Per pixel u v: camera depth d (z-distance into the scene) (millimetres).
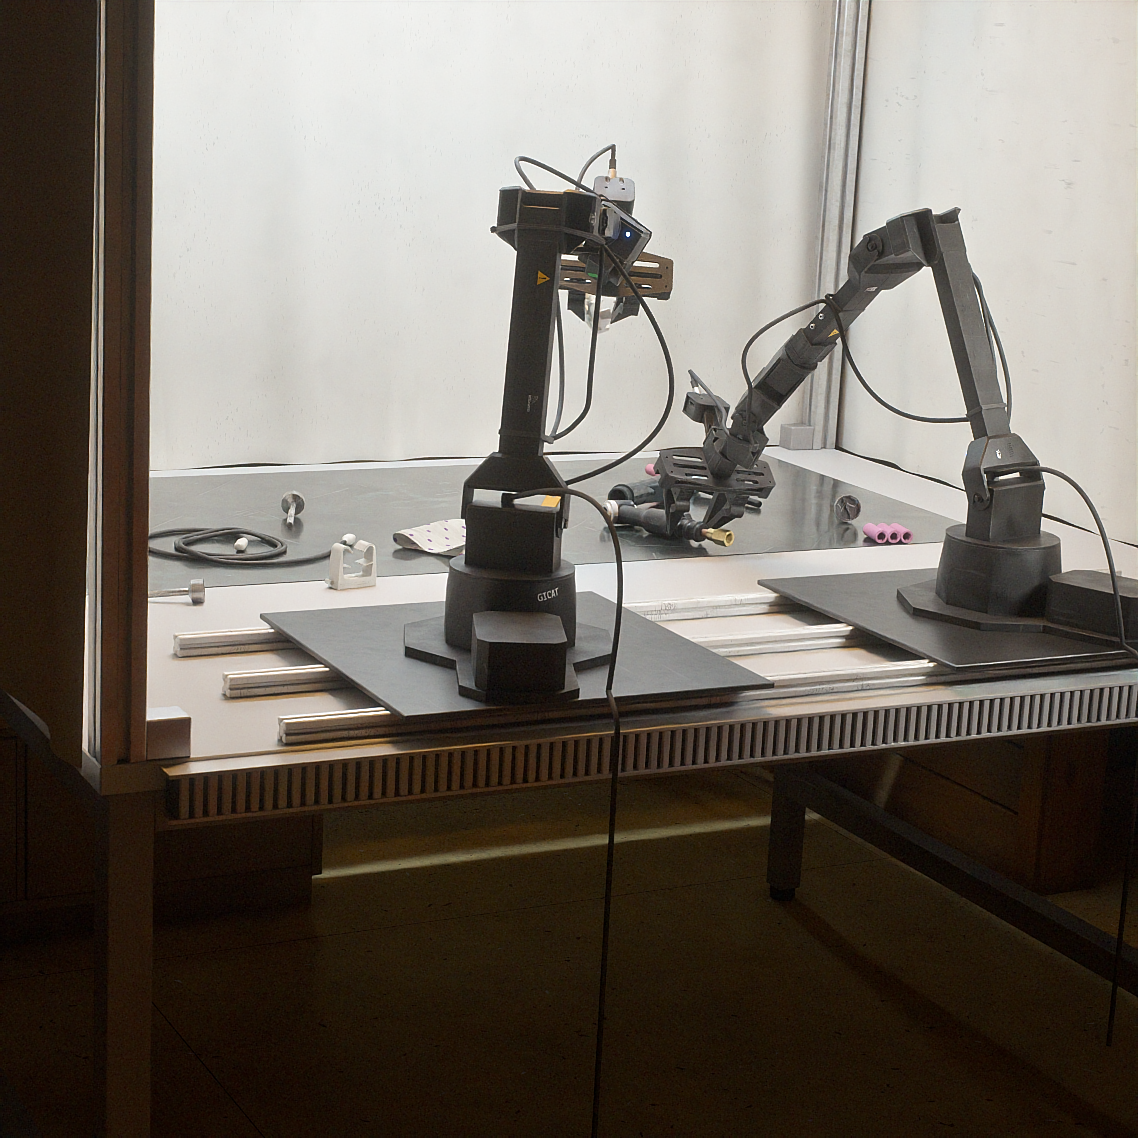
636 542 2976
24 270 2102
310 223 3309
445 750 2113
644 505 3208
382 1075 3156
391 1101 3082
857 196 3661
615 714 2137
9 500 2170
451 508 3124
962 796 4132
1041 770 3911
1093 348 3174
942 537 3100
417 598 2638
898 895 3917
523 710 2155
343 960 3532
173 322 3249
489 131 3403
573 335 3547
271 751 2072
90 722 2024
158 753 2027
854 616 2546
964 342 2582
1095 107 3153
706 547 2968
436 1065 3194
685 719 2239
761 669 2417
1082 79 3178
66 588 1986
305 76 3261
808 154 3644
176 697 2215
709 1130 3047
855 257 2643
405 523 3017
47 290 2021
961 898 3918
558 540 2321
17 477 2149
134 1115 2101
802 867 4026
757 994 3485
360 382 3406
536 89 3431
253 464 3502
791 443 3693
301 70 3257
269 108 3257
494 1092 3123
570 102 3457
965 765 4119
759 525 3116
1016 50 3286
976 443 2574
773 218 3652
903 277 2696
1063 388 3250
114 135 1893
